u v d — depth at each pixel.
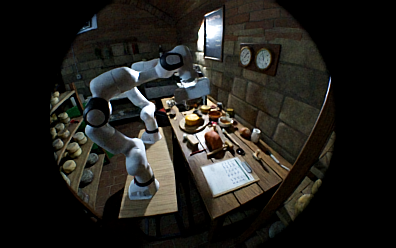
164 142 1.298
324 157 0.367
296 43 0.618
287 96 0.768
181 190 1.557
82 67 2.272
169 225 1.206
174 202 0.782
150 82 2.953
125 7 2.063
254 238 0.879
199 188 0.720
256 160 0.875
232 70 1.233
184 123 1.287
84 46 2.109
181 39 2.460
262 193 0.668
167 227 1.188
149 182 0.778
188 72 0.616
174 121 1.373
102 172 1.784
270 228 0.662
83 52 2.154
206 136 1.046
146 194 0.811
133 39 2.392
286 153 0.849
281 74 0.767
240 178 0.755
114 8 1.991
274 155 0.901
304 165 0.380
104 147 0.556
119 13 2.079
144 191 0.782
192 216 1.285
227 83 1.361
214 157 0.920
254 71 0.967
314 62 0.555
